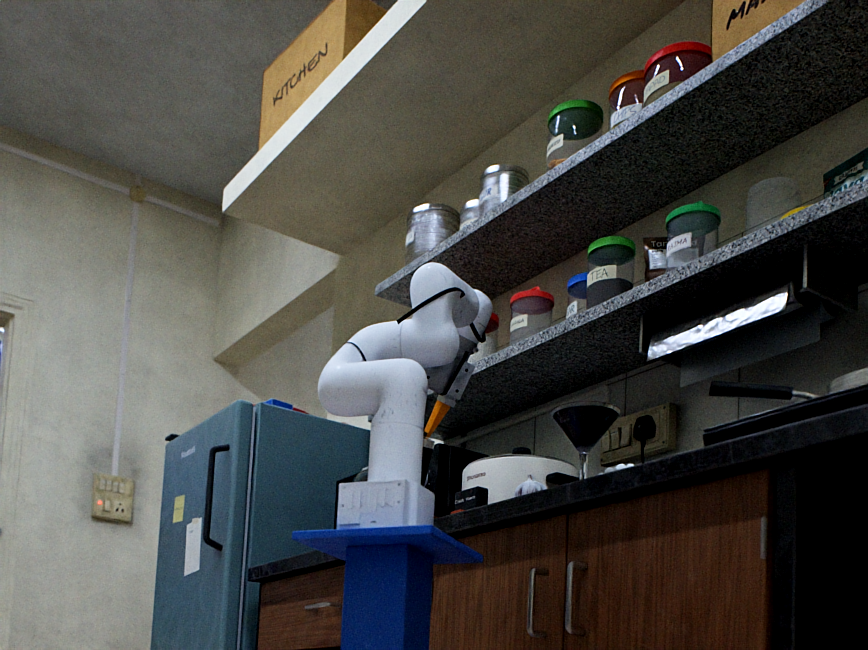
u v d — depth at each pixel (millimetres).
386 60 2415
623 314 1905
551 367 2193
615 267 1965
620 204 2161
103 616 4071
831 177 1739
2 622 3841
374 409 1464
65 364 4032
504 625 1612
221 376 4411
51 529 3971
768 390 1440
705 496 1289
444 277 1573
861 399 1188
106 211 4155
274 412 2574
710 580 1269
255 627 2516
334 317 3436
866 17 1579
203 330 4373
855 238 1581
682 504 1320
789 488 1195
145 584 4175
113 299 4155
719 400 1974
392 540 1361
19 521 3904
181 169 4180
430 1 2213
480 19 2260
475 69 2429
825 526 1216
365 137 2731
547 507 1514
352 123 2672
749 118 1845
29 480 3932
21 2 3255
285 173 2930
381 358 1613
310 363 4667
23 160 3976
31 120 3896
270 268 3943
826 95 1769
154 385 4237
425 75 2461
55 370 4008
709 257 1704
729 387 1458
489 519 1633
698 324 1775
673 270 1772
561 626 1497
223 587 2484
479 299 1773
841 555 1232
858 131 1779
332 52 2729
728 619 1240
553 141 2184
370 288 3240
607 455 2187
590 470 2268
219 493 2562
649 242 2024
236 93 3659
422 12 2248
